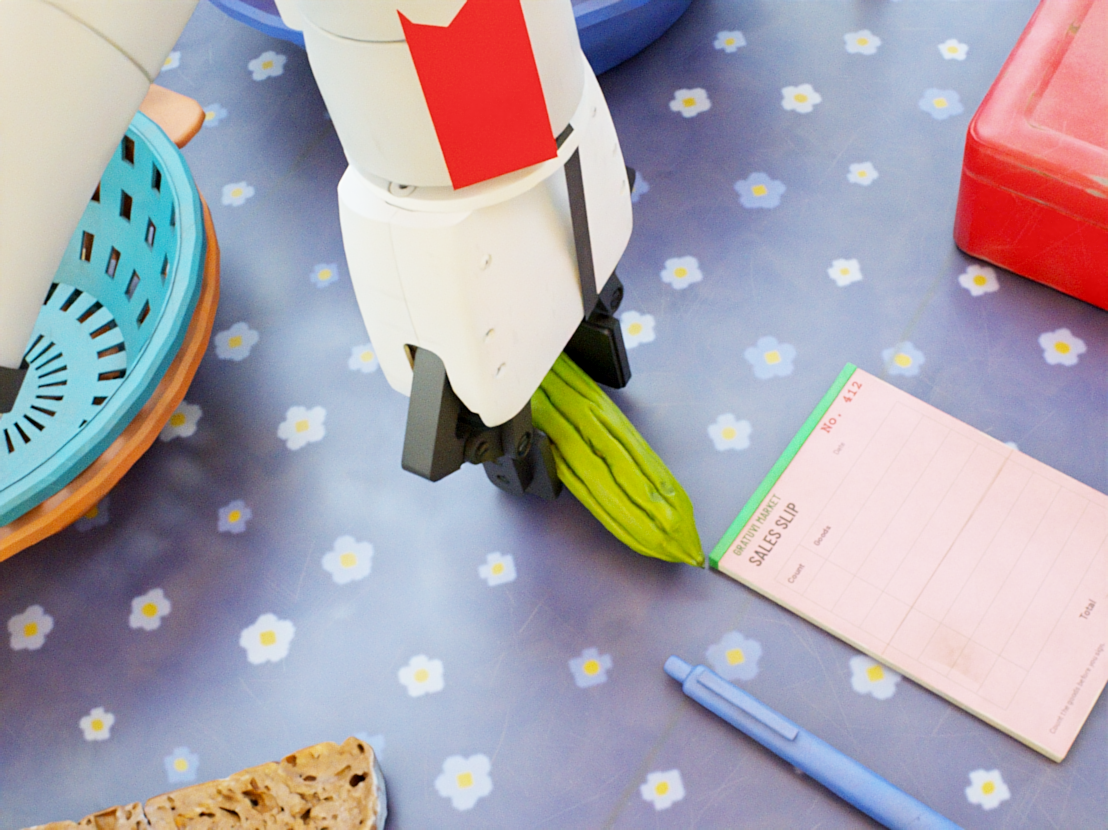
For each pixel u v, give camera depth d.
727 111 0.662
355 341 0.619
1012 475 0.537
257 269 0.649
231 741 0.528
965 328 0.582
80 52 0.262
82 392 0.591
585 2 0.581
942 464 0.544
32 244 0.272
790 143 0.647
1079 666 0.493
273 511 0.579
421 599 0.550
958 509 0.533
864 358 0.581
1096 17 0.573
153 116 0.598
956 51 0.665
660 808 0.494
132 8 0.268
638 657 0.525
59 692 0.548
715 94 0.669
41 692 0.549
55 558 0.581
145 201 0.583
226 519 0.580
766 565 0.532
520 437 0.512
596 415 0.541
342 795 0.496
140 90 0.284
